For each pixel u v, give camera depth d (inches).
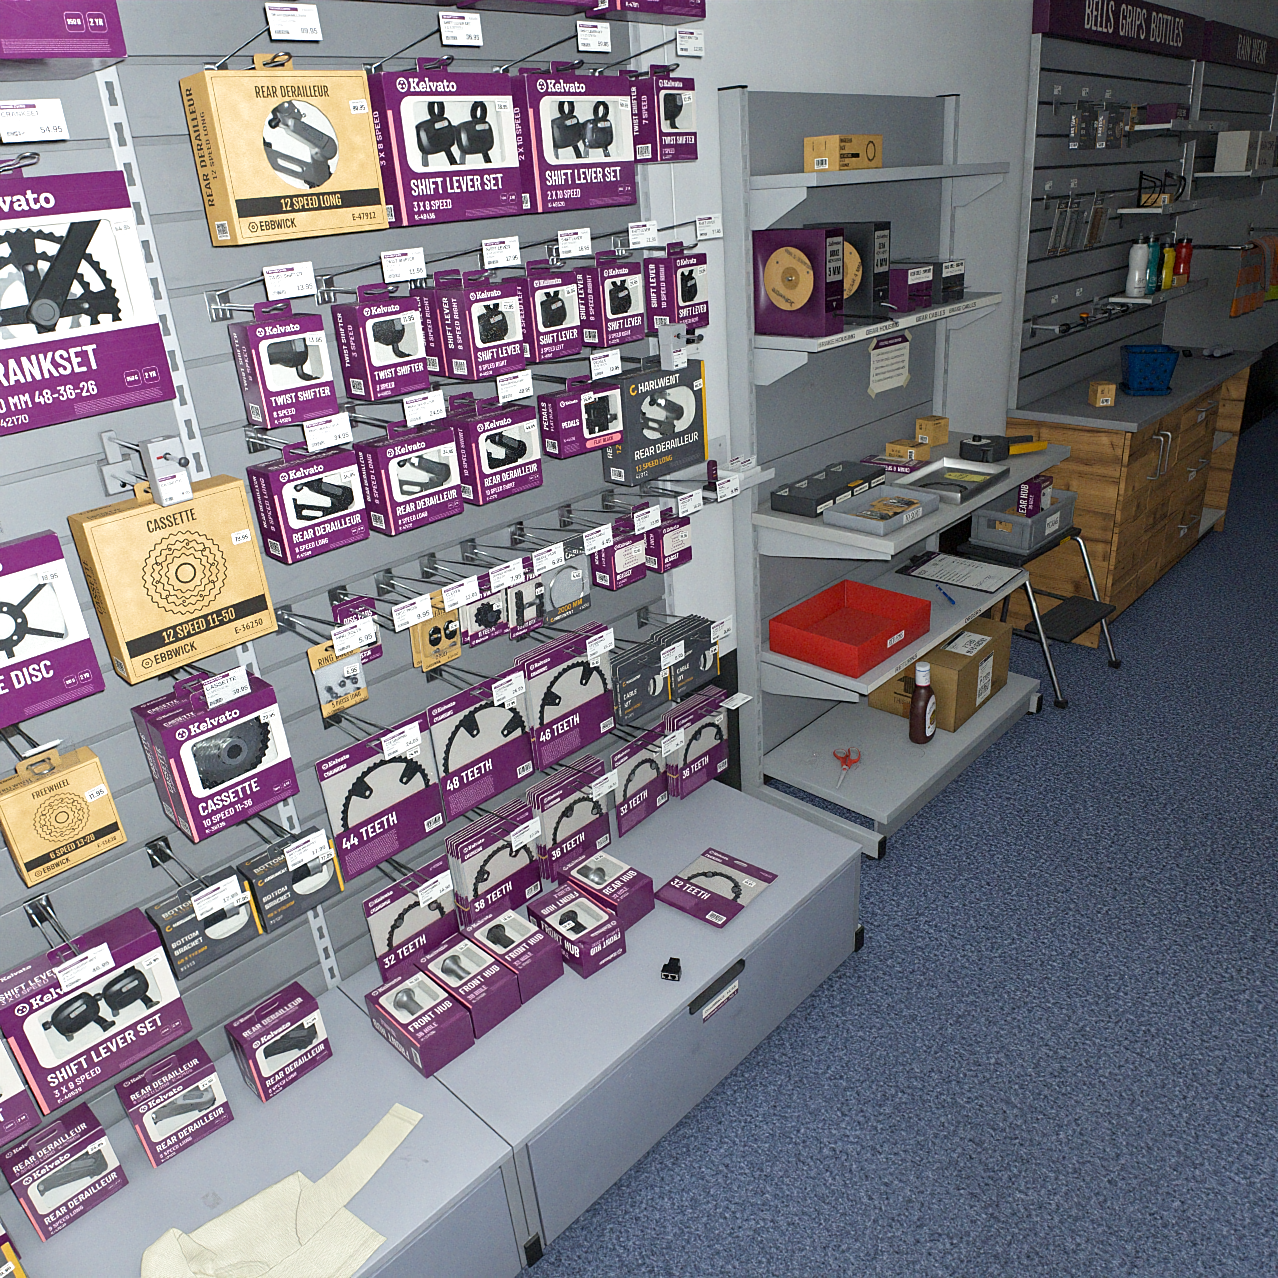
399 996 69.01
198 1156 60.63
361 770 64.31
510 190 58.97
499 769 73.40
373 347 55.78
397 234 62.63
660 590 90.09
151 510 49.24
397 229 62.54
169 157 51.74
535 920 76.06
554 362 69.40
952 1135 72.38
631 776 85.14
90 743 56.95
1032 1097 74.78
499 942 74.11
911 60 102.74
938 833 105.95
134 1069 63.42
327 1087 65.16
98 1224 56.48
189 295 54.40
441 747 69.03
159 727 52.60
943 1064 78.39
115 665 51.78
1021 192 127.47
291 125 48.54
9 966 55.98
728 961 73.55
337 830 64.08
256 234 48.42
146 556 49.62
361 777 64.31
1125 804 107.94
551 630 81.37
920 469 103.52
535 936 73.06
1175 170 163.09
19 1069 57.76
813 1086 77.49
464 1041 67.01
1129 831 103.57
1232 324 214.17
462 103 56.80
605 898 76.47
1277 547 172.95
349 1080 65.60
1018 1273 62.45
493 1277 62.06
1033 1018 81.87
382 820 66.38
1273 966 84.53
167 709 54.45
